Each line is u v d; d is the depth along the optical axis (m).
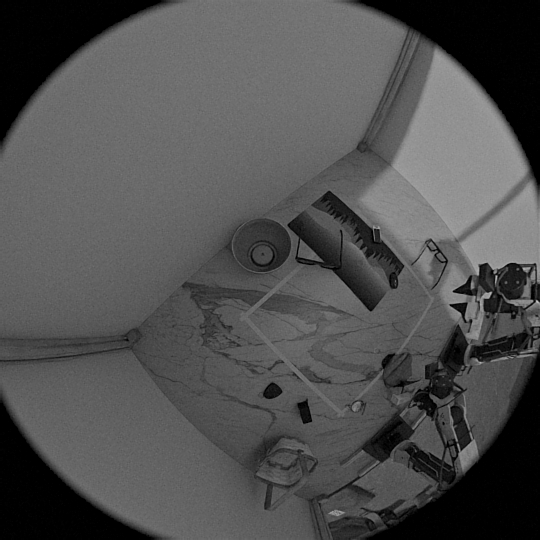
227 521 0.165
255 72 0.175
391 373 0.484
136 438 0.274
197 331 0.563
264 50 0.141
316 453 0.447
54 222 0.141
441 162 0.451
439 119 0.320
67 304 0.240
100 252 0.248
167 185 0.266
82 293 0.263
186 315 0.575
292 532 0.165
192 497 0.204
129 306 0.437
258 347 0.548
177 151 0.226
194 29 0.072
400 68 0.256
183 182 0.287
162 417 0.414
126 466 0.178
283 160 0.443
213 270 0.605
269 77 0.195
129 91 0.104
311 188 0.664
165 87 0.129
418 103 0.341
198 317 0.573
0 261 0.077
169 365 0.539
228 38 0.102
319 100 0.306
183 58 0.105
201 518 0.146
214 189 0.362
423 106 0.334
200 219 0.409
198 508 0.176
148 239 0.327
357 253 0.600
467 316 0.237
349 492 0.797
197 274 0.604
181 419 0.470
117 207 0.220
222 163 0.315
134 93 0.110
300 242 0.617
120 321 0.448
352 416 0.477
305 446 0.423
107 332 0.426
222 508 0.208
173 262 0.460
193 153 0.251
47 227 0.135
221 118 0.225
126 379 0.421
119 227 0.249
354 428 0.464
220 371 0.534
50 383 0.178
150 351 0.550
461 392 0.211
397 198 0.652
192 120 0.197
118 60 0.061
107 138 0.132
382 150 0.669
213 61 0.129
